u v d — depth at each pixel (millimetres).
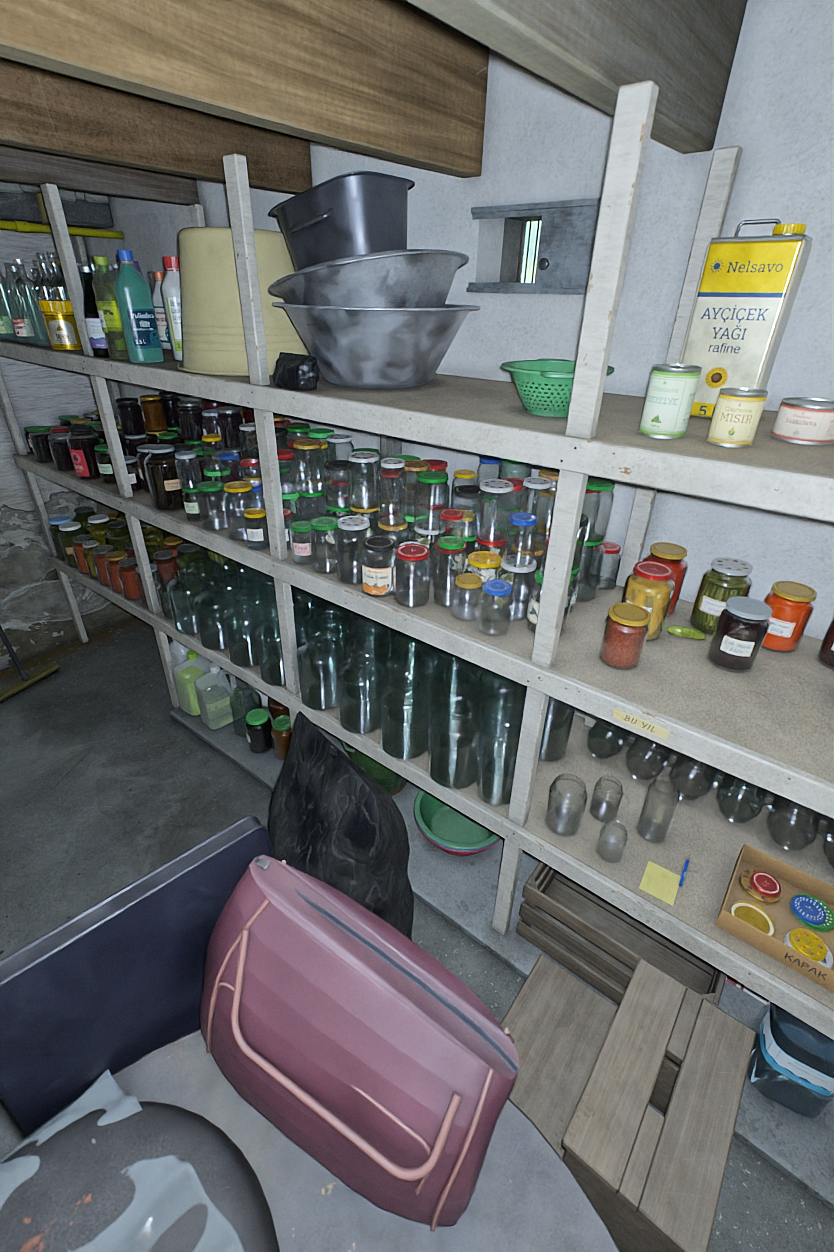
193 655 2483
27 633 2946
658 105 905
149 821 2112
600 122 1235
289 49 959
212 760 2384
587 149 1268
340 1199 709
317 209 1310
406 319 1270
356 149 1167
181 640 2286
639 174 808
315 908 750
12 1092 734
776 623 1263
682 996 1207
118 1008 801
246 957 748
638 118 774
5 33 695
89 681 2844
